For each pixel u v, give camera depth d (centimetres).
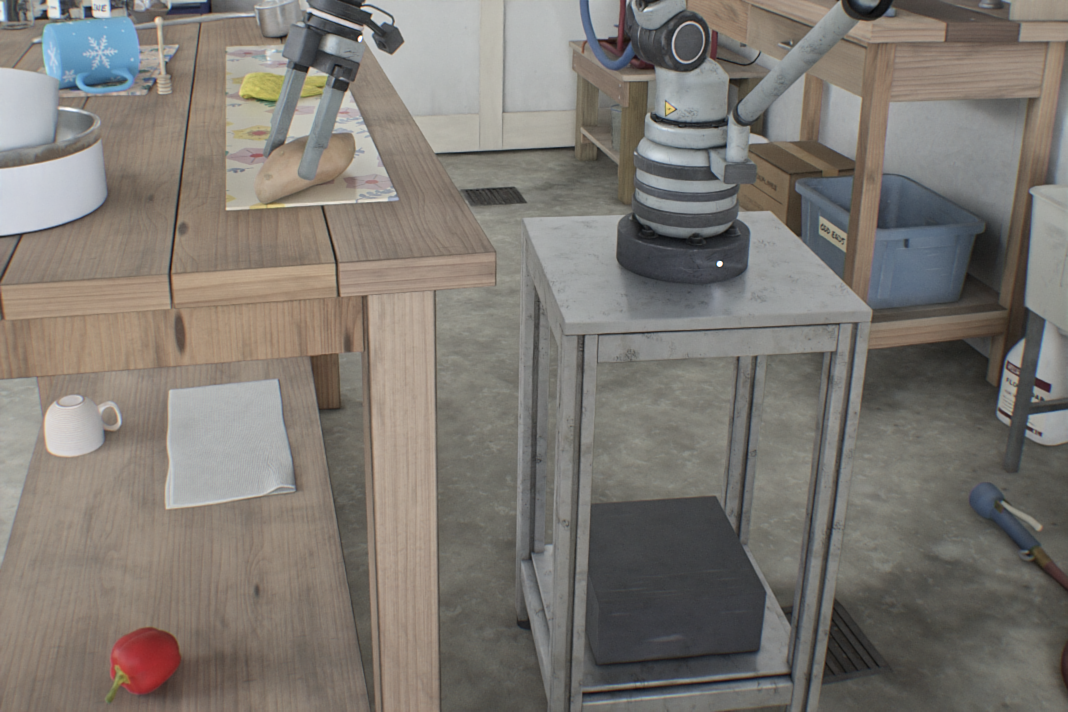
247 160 137.6
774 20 288.3
